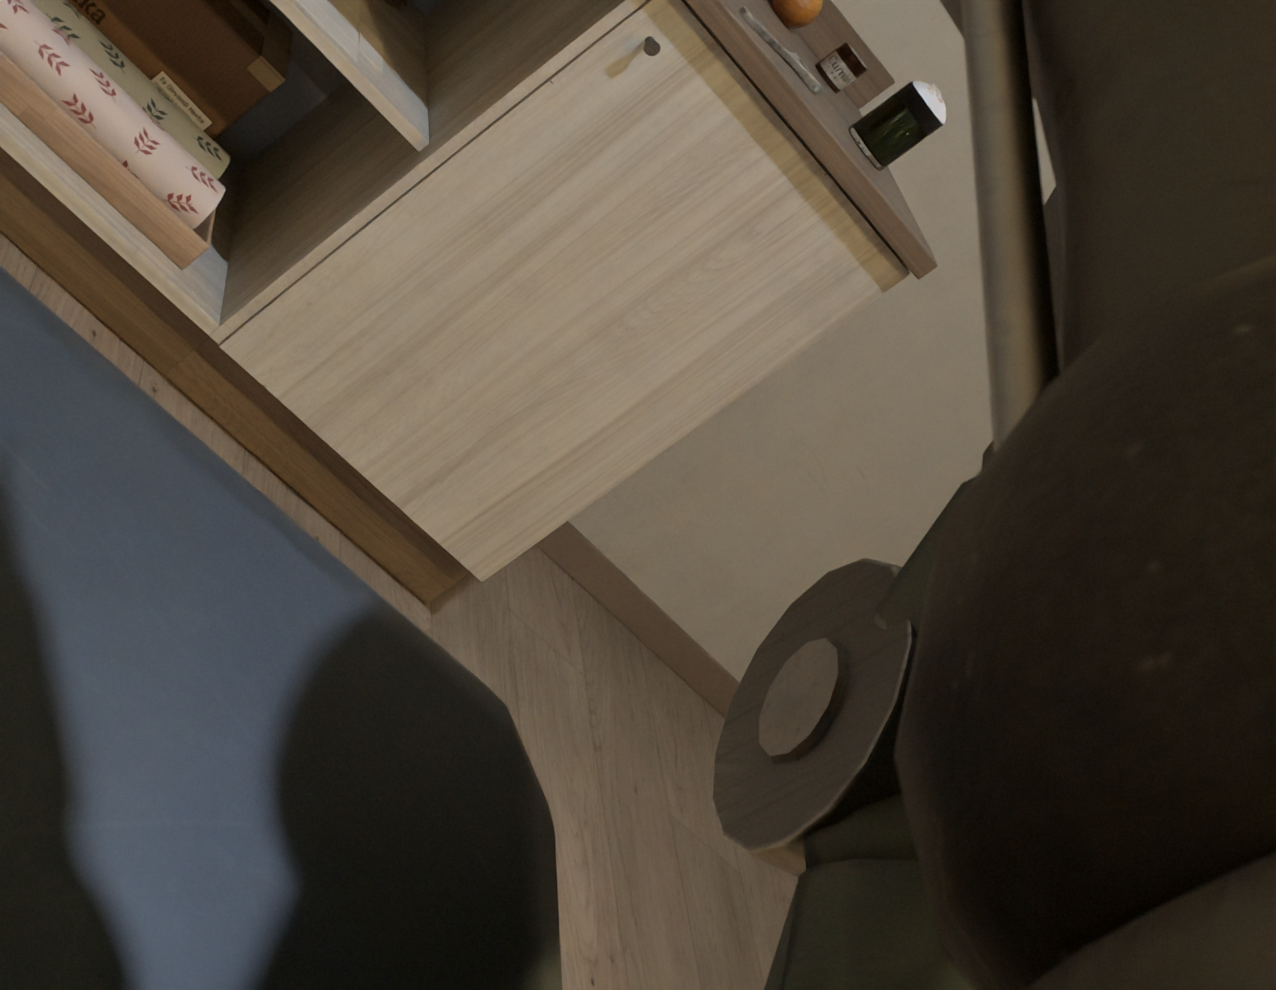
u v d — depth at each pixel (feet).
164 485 0.251
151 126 8.192
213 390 8.742
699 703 12.003
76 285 8.365
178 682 0.229
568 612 11.090
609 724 10.601
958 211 10.437
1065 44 0.209
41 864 0.192
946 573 0.168
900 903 0.304
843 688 0.330
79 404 0.244
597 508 11.258
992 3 0.216
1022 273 0.194
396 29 8.817
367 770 0.253
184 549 0.246
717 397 8.897
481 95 8.139
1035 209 0.200
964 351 10.944
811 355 10.844
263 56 8.729
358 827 0.244
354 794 0.247
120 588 0.230
